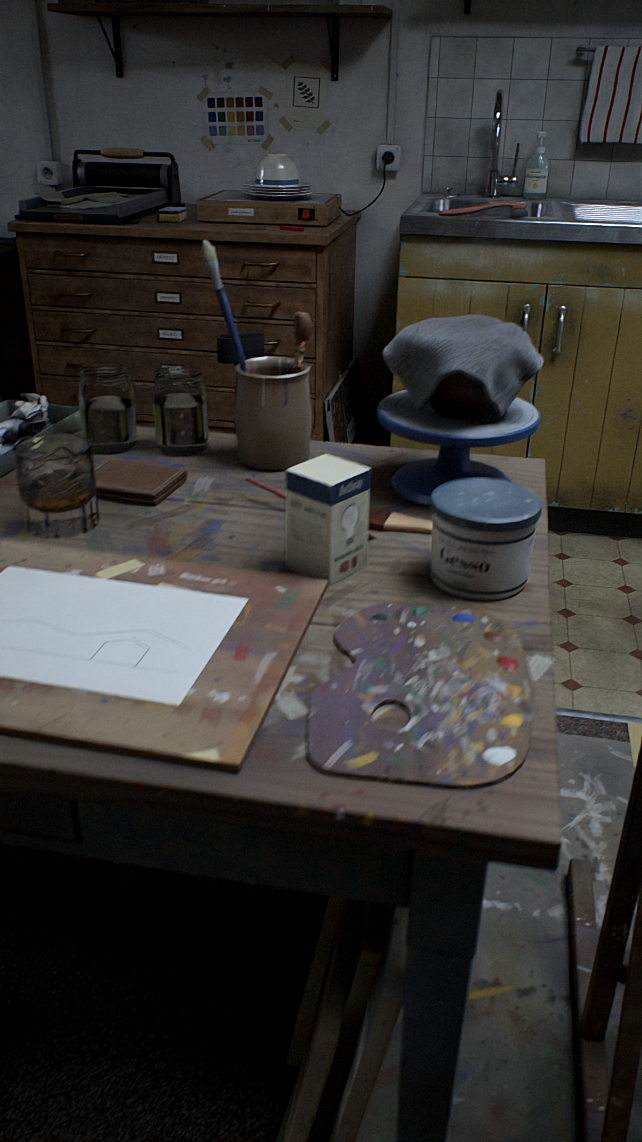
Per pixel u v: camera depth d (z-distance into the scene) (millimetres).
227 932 1486
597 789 1800
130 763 703
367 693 779
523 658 831
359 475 931
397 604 913
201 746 708
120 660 808
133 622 865
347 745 718
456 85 2802
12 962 1429
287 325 2653
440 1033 804
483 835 647
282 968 1427
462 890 722
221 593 919
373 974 922
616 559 2676
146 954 1446
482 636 863
